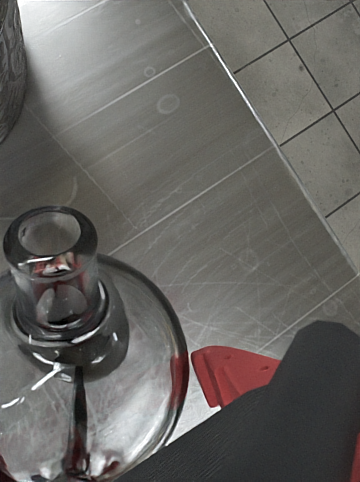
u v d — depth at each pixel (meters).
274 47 1.042
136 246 0.136
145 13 0.141
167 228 0.138
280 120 1.033
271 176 0.145
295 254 0.145
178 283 0.138
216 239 0.141
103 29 0.139
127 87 0.139
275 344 0.142
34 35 0.135
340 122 1.058
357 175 1.057
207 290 0.139
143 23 0.141
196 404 0.136
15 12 0.098
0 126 0.119
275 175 0.145
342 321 0.146
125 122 0.138
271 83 1.035
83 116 0.136
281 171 0.146
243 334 0.140
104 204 0.135
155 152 0.139
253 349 0.140
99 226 0.135
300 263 0.145
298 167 1.033
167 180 0.139
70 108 0.135
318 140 1.046
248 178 0.144
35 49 0.135
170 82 0.141
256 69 1.030
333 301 0.146
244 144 0.144
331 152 1.050
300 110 1.043
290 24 1.052
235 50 1.024
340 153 1.053
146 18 0.141
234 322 0.140
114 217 0.136
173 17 0.143
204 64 0.144
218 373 0.076
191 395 0.136
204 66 0.144
